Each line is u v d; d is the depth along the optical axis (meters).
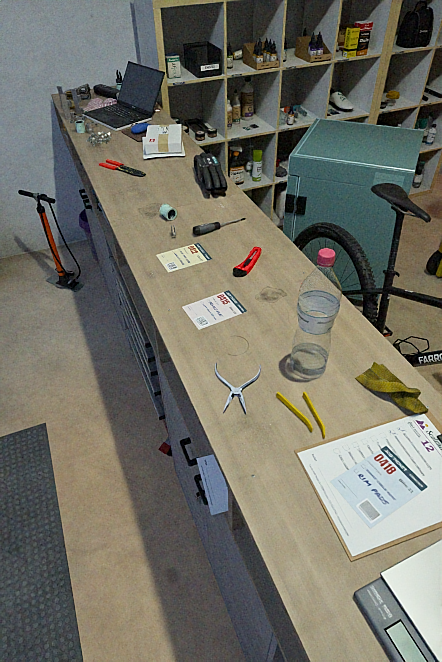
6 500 1.913
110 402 2.278
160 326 1.195
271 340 1.149
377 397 1.013
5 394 2.329
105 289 2.941
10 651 1.527
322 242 2.543
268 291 1.292
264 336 1.160
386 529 0.798
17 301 2.871
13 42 2.486
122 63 2.750
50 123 2.810
